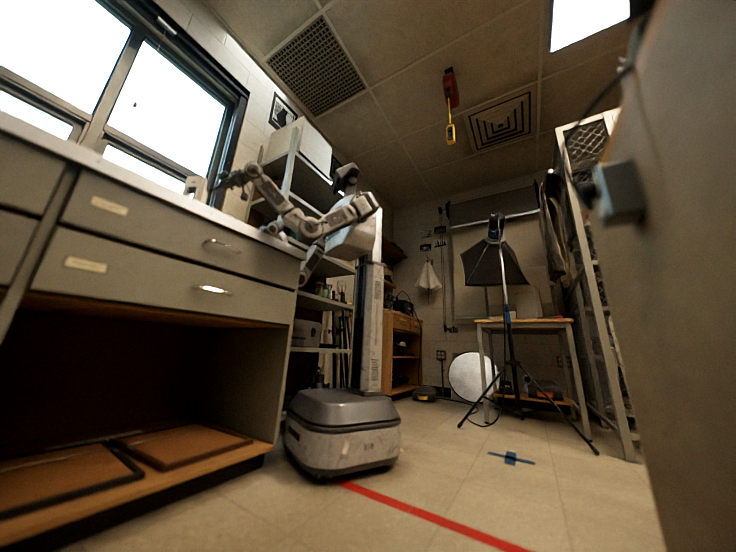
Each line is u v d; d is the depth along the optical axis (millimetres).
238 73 1850
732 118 237
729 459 299
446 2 1621
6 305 520
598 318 1465
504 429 1711
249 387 1163
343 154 2928
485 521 748
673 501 448
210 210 861
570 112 2295
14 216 530
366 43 1860
